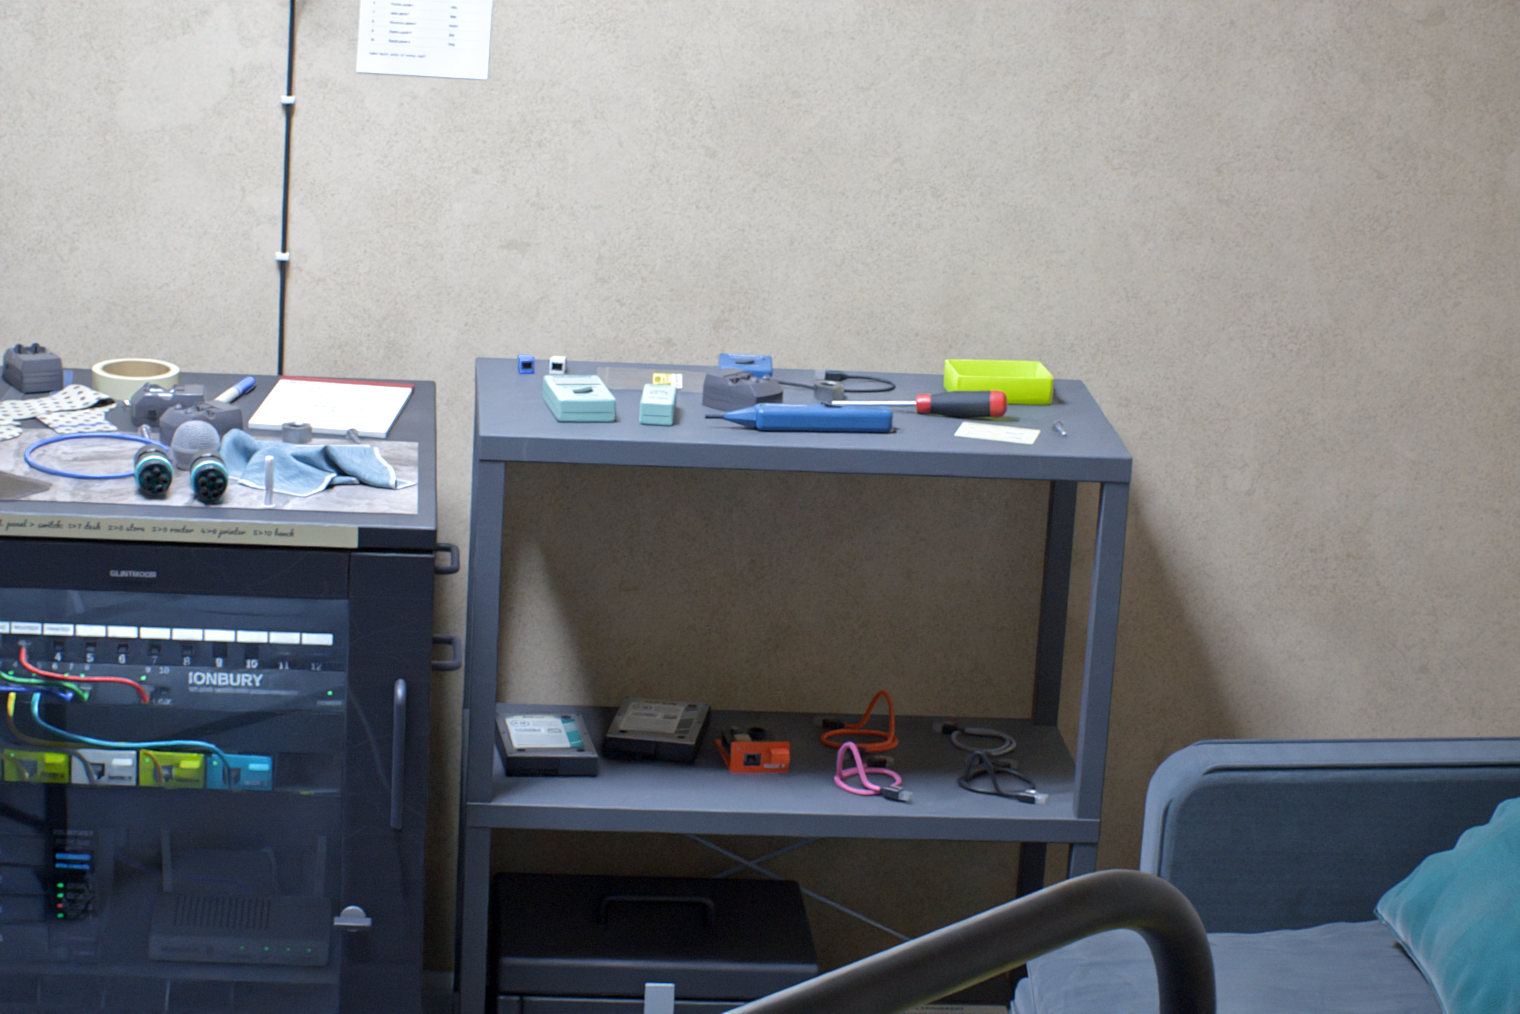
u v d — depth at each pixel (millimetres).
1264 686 4707
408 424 4263
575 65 4453
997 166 4520
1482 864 3959
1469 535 4678
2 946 4075
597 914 4481
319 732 4031
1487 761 4228
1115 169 4531
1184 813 4209
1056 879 4751
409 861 3971
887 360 4569
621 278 4521
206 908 4188
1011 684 4682
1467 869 3974
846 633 4650
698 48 4459
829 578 4631
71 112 4423
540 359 4538
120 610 3982
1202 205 4549
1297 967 4065
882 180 4514
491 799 4280
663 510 4595
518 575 4602
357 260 4492
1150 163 4532
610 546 4601
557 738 4418
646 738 4438
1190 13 4490
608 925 4481
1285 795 4213
